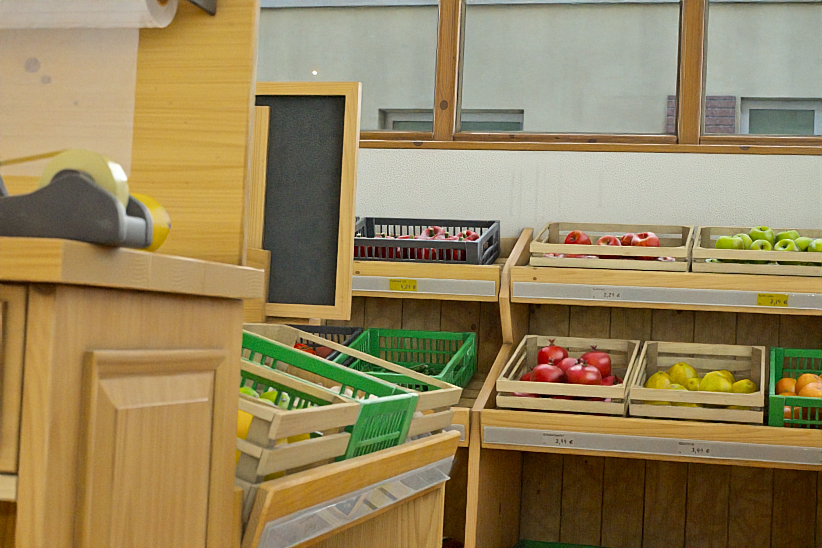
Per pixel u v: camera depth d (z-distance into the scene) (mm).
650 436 3097
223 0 1358
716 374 3102
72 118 1393
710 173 3730
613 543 3730
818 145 3734
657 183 3765
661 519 3701
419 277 3561
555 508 3775
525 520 3794
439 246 3548
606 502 3741
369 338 3644
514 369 3392
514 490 3698
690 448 3075
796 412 3045
